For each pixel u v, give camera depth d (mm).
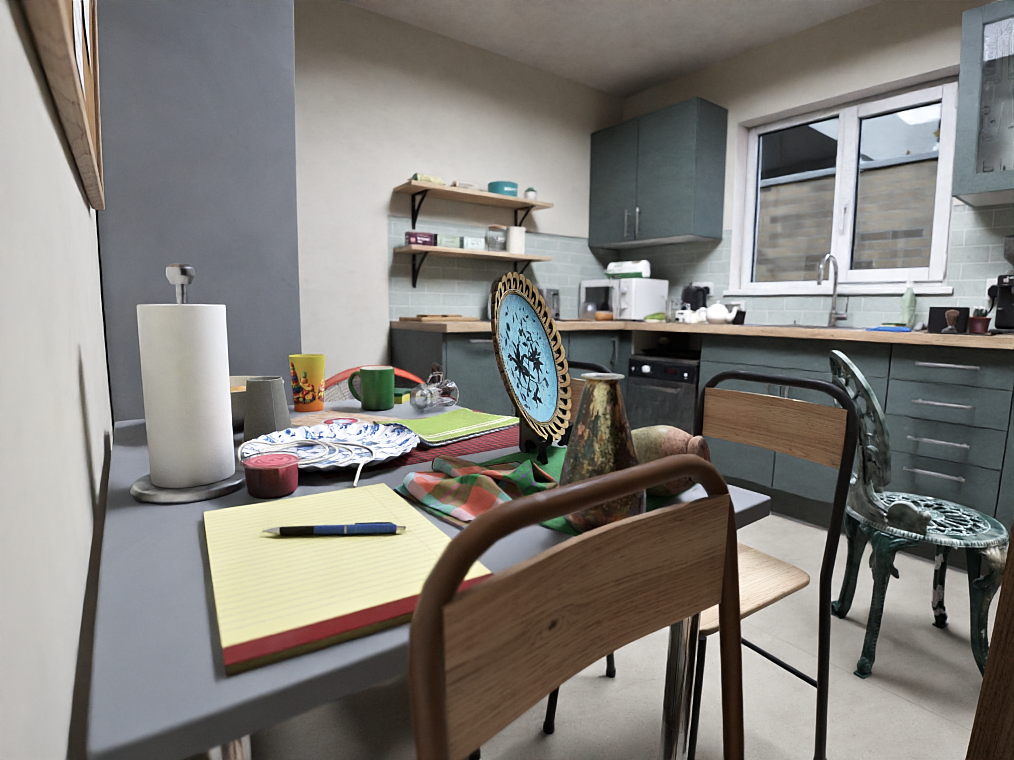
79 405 552
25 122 326
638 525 464
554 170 3434
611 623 459
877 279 2622
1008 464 1749
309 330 2638
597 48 2999
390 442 890
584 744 1164
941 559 1521
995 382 1766
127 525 551
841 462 1002
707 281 3306
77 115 487
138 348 1224
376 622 376
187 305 615
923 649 1476
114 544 505
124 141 1158
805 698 1296
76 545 425
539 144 3339
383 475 740
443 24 2756
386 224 2810
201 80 1232
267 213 1357
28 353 299
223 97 1264
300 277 2582
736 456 2608
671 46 2951
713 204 3095
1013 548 663
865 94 2573
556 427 893
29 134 340
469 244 2953
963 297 2258
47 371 362
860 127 2653
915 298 2346
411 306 2951
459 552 335
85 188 791
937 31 2237
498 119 3140
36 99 373
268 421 895
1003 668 676
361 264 2756
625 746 1157
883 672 1384
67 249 542
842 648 1495
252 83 1298
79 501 476
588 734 1193
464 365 2514
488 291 3241
